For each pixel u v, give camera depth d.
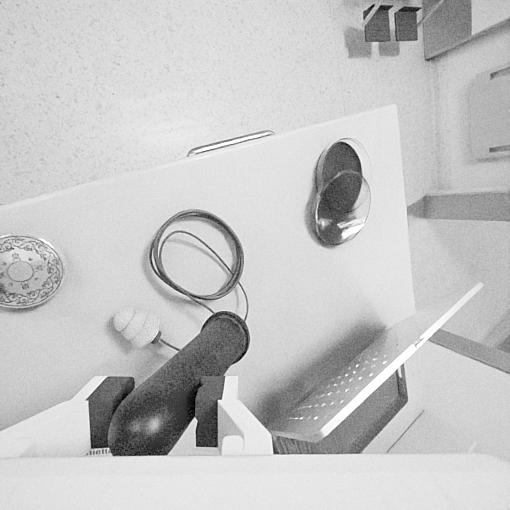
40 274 0.188
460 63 1.678
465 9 1.513
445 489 0.053
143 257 0.233
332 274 0.355
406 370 0.487
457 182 1.939
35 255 0.185
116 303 0.228
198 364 0.116
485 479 0.055
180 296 0.255
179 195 0.241
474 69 1.634
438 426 0.507
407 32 1.449
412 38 1.476
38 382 0.208
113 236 0.219
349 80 1.473
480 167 1.792
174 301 0.253
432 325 0.252
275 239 0.301
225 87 1.137
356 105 1.526
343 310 0.376
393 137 0.376
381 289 0.413
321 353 0.366
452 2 1.547
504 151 1.660
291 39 1.260
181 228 0.246
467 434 0.501
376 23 1.325
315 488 0.052
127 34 0.938
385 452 0.492
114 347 0.232
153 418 0.083
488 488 0.053
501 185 1.734
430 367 0.653
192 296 0.240
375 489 0.052
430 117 1.893
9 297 0.182
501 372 0.592
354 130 0.336
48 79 0.851
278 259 0.307
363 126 0.343
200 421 0.093
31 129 0.848
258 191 0.281
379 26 1.341
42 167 0.876
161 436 0.082
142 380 0.249
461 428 0.513
